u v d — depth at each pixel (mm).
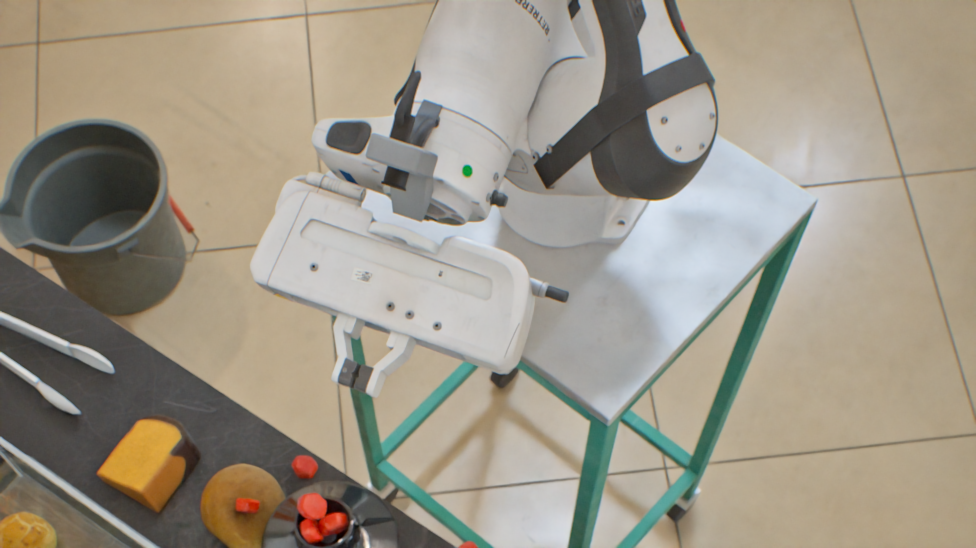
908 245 2414
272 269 838
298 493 1123
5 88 2619
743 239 1335
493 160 815
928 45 2593
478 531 2218
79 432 1283
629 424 2070
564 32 855
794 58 2590
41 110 2595
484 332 809
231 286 2422
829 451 2259
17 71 2635
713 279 1318
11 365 1284
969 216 2434
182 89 2605
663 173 805
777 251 1369
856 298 2373
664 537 2204
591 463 1379
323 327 2383
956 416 2275
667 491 2018
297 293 835
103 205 2454
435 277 821
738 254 1328
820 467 2246
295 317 2393
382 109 2571
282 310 2399
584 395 1271
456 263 815
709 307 1305
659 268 1325
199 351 2371
